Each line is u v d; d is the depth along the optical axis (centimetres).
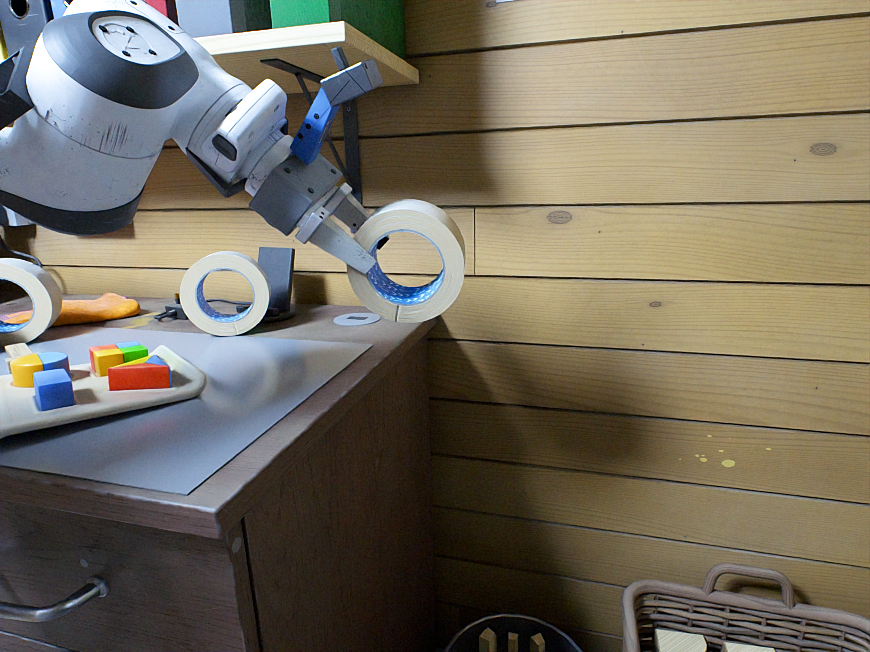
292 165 48.3
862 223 69.7
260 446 43.6
